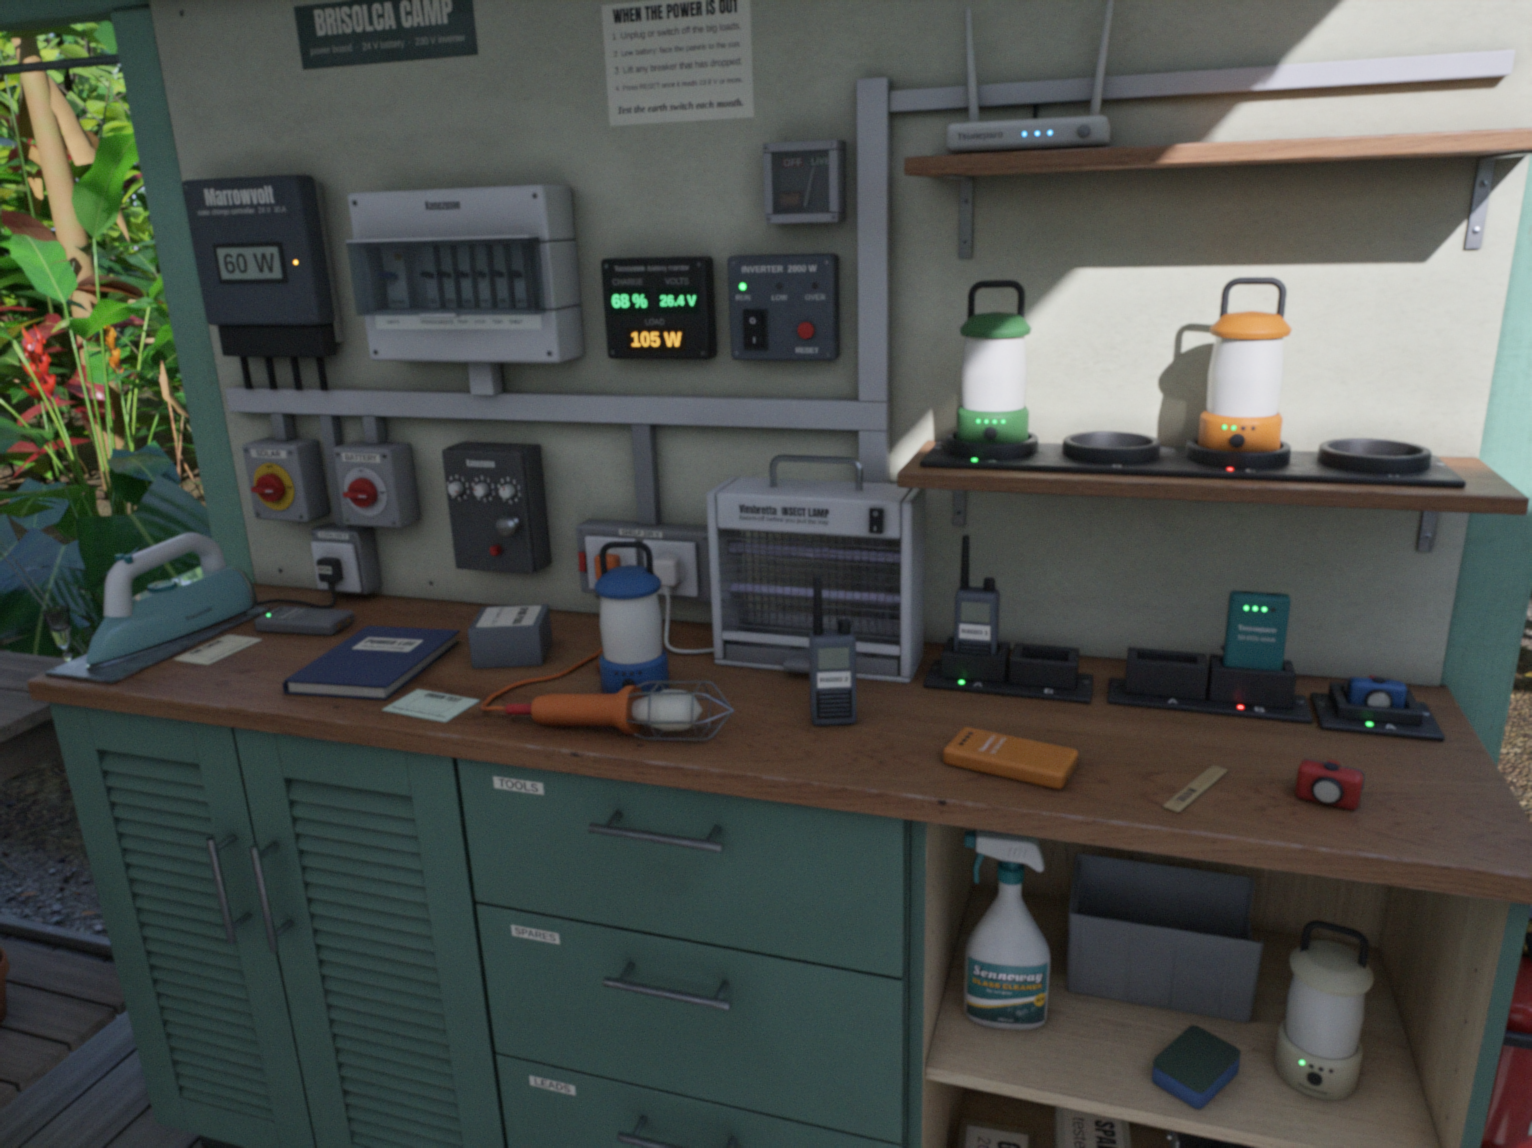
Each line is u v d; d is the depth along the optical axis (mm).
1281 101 1276
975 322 1342
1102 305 1403
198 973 1697
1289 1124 1260
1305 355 1349
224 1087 1771
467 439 1755
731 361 1579
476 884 1457
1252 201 1316
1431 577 1381
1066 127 1241
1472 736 1287
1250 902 1505
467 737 1369
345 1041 1643
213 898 1640
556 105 1544
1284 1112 1276
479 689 1506
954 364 1483
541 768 1346
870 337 1482
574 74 1523
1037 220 1396
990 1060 1368
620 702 1334
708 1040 1415
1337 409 1356
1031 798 1185
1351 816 1130
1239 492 1231
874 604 1561
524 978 1482
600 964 1433
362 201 1588
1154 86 1296
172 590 1703
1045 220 1393
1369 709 1311
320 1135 1720
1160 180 1340
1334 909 1553
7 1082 1780
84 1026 1890
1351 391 1345
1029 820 1164
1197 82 1281
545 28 1516
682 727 1326
